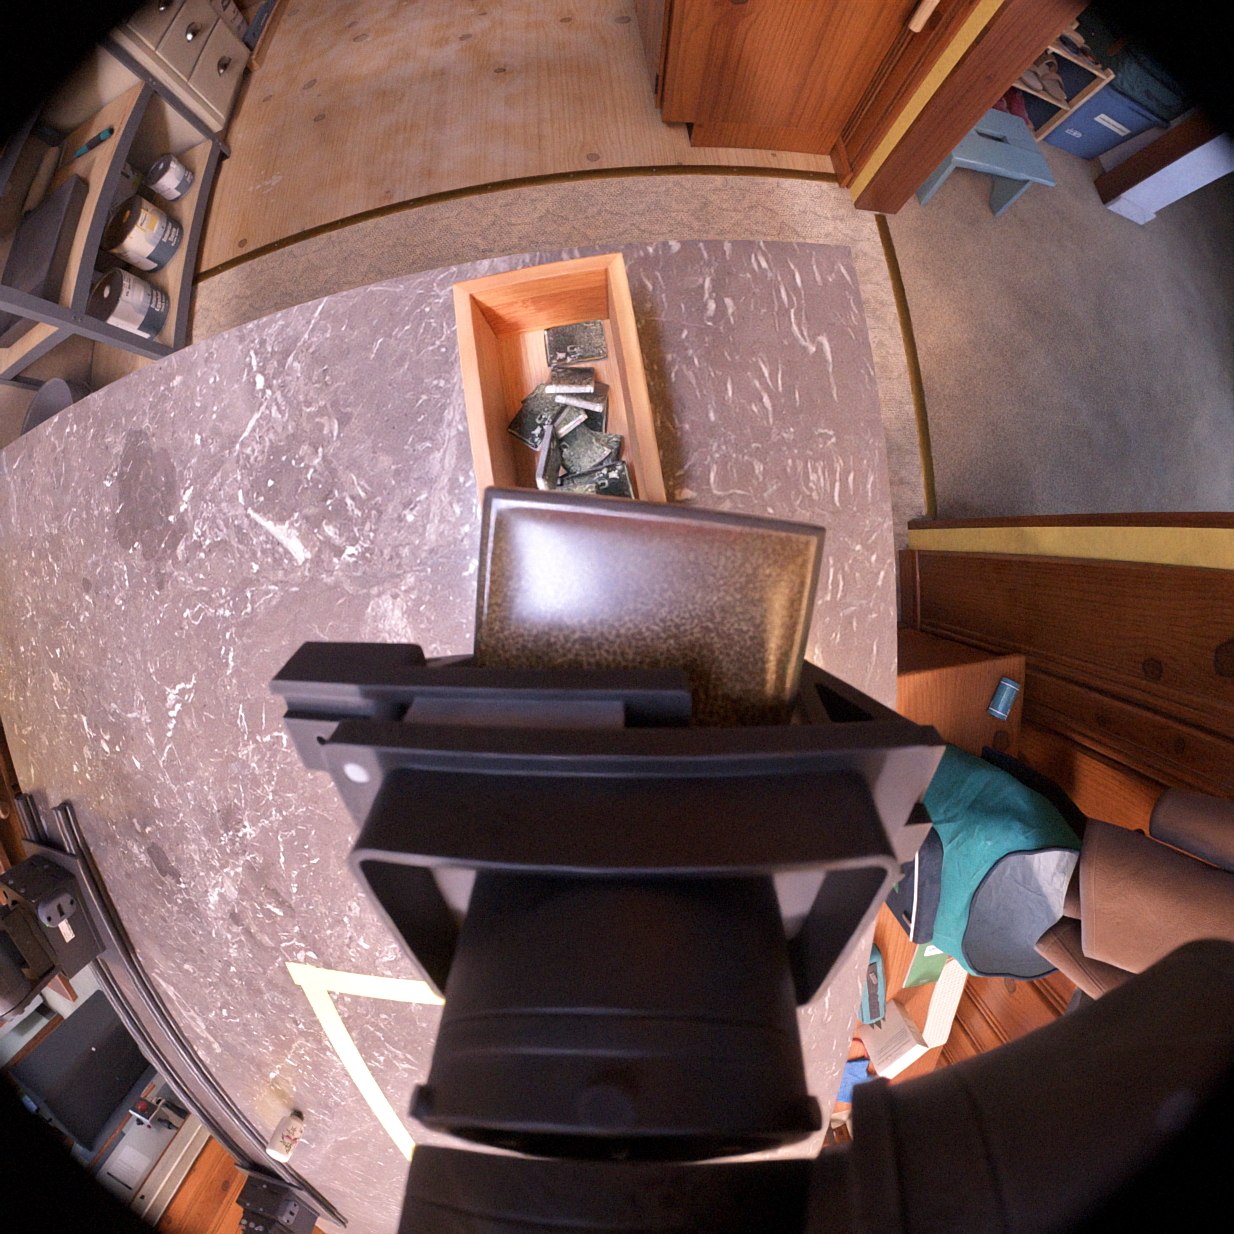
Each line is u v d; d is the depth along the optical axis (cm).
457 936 11.1
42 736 31.9
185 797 32.2
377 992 34.2
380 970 33.9
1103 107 66.8
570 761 8.2
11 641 30.8
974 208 103.0
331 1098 36.7
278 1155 30.3
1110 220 100.6
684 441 29.4
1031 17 29.8
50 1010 145.7
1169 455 110.7
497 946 6.4
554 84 99.4
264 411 28.9
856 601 30.5
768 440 29.4
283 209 103.0
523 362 28.1
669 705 9.7
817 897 9.9
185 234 93.5
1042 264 104.5
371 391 28.9
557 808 7.7
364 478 29.6
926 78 58.1
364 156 101.5
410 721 9.3
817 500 29.8
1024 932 53.4
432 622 30.6
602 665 13.1
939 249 105.2
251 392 28.8
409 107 99.5
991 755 67.2
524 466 28.8
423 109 99.8
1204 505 112.4
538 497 12.6
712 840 7.1
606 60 98.1
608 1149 6.7
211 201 101.2
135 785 32.2
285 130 98.8
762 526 12.4
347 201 103.4
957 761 62.9
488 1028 5.3
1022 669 71.3
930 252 105.4
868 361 28.7
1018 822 48.1
